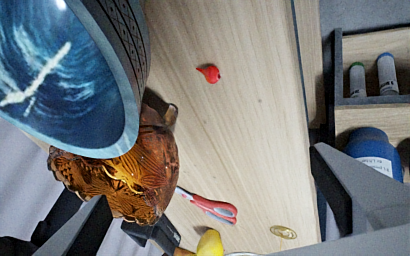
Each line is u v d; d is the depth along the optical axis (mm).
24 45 226
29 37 227
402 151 993
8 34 218
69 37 240
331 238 1132
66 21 238
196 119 346
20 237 576
